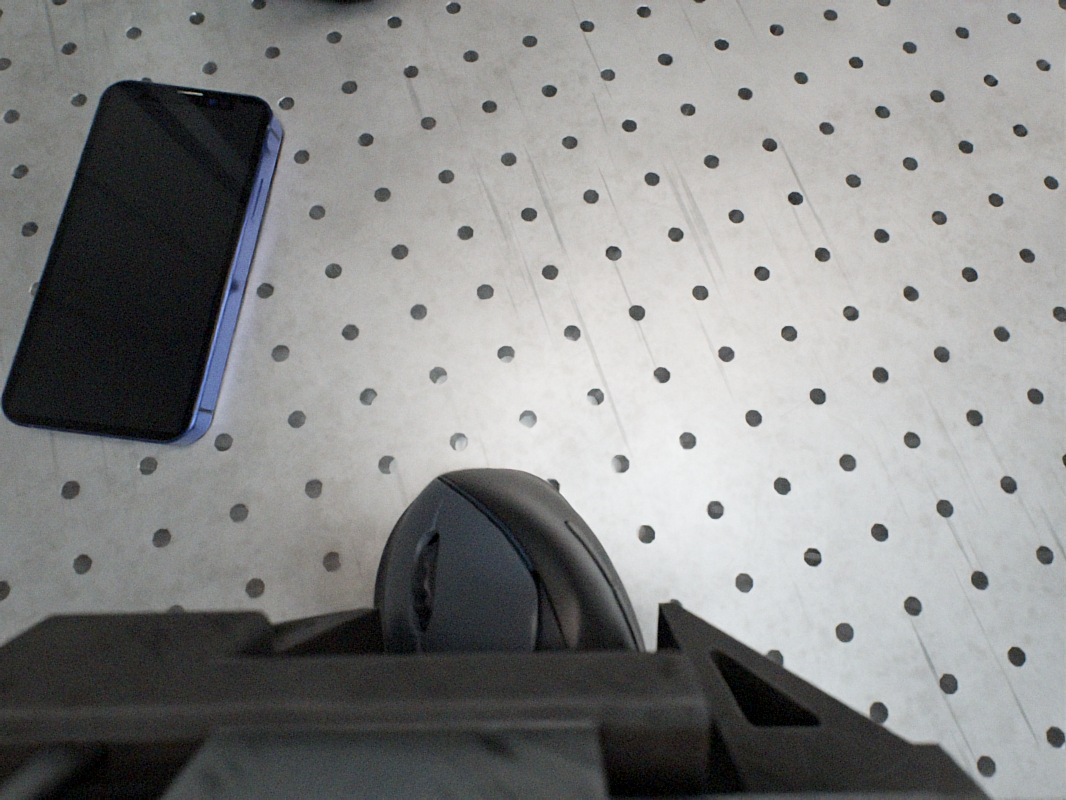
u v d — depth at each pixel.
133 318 0.145
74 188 0.152
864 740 0.066
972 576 0.150
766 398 0.153
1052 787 0.134
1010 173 0.172
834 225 0.166
